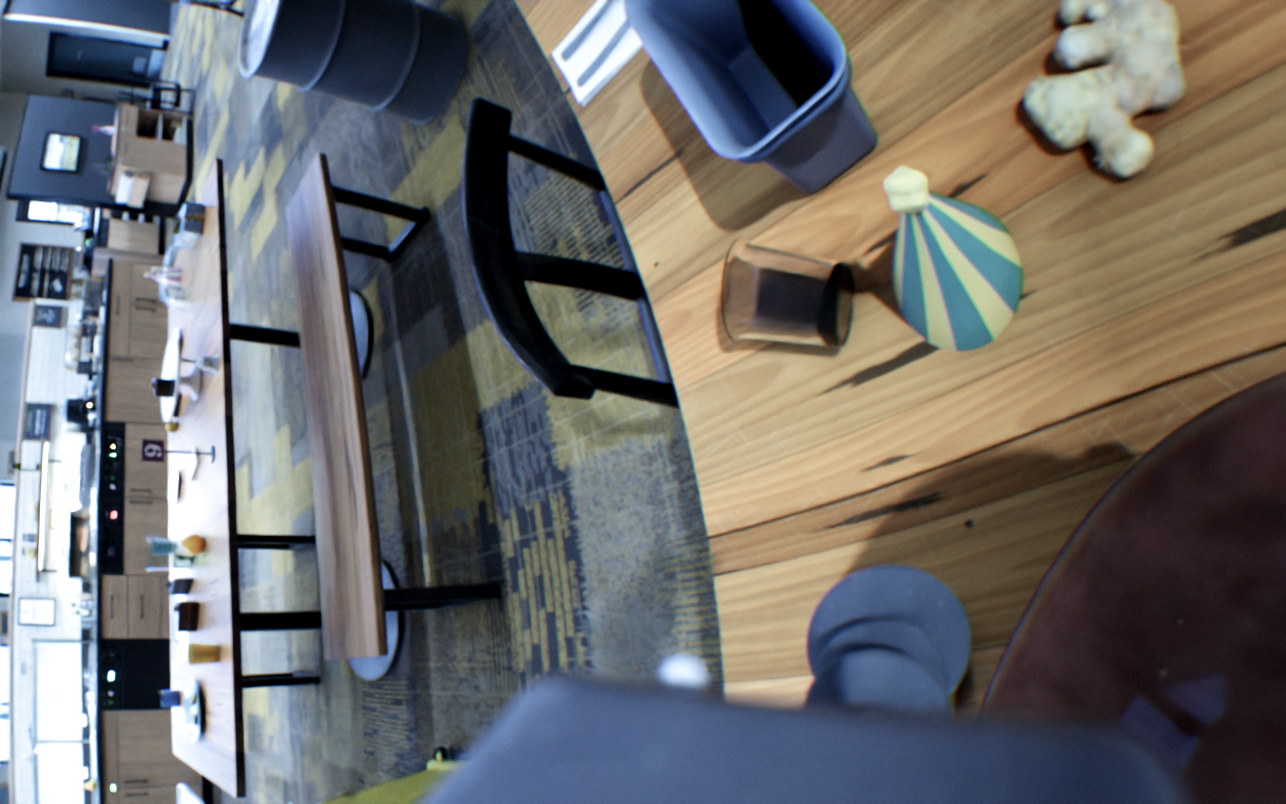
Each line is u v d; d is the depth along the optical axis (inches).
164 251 305.60
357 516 66.03
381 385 95.64
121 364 200.84
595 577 53.02
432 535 80.62
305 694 116.76
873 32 8.65
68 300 358.78
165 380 87.21
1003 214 6.39
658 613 45.35
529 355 26.78
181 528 98.46
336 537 70.63
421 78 72.87
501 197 31.26
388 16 67.24
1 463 323.14
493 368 69.50
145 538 187.58
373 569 62.46
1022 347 6.49
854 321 11.84
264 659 139.83
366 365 100.25
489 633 67.73
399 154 89.94
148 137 268.81
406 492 87.50
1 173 365.70
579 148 53.79
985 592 7.58
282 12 64.76
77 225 309.41
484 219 31.01
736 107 12.78
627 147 20.19
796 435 14.14
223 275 83.48
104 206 254.60
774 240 14.37
